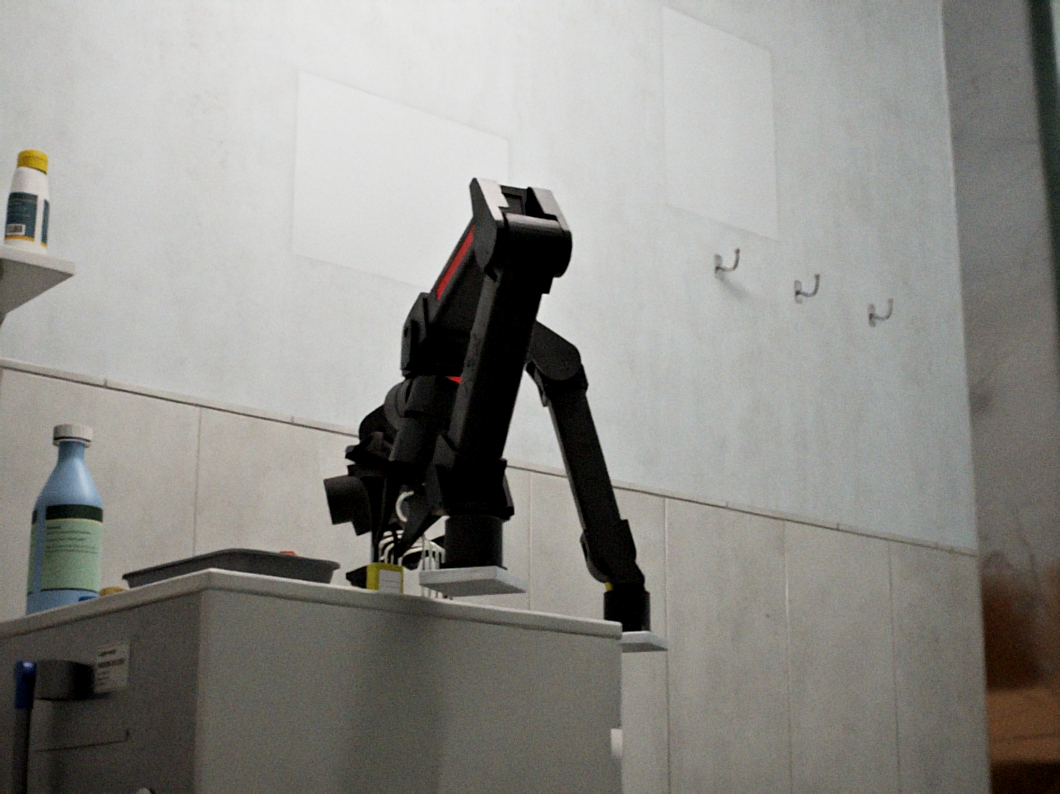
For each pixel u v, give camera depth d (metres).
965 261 0.898
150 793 1.771
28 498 2.342
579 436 2.370
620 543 2.321
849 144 3.658
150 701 1.811
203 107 2.650
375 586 1.985
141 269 2.528
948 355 3.736
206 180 2.628
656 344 3.173
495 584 1.851
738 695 3.124
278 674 1.783
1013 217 0.879
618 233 3.166
